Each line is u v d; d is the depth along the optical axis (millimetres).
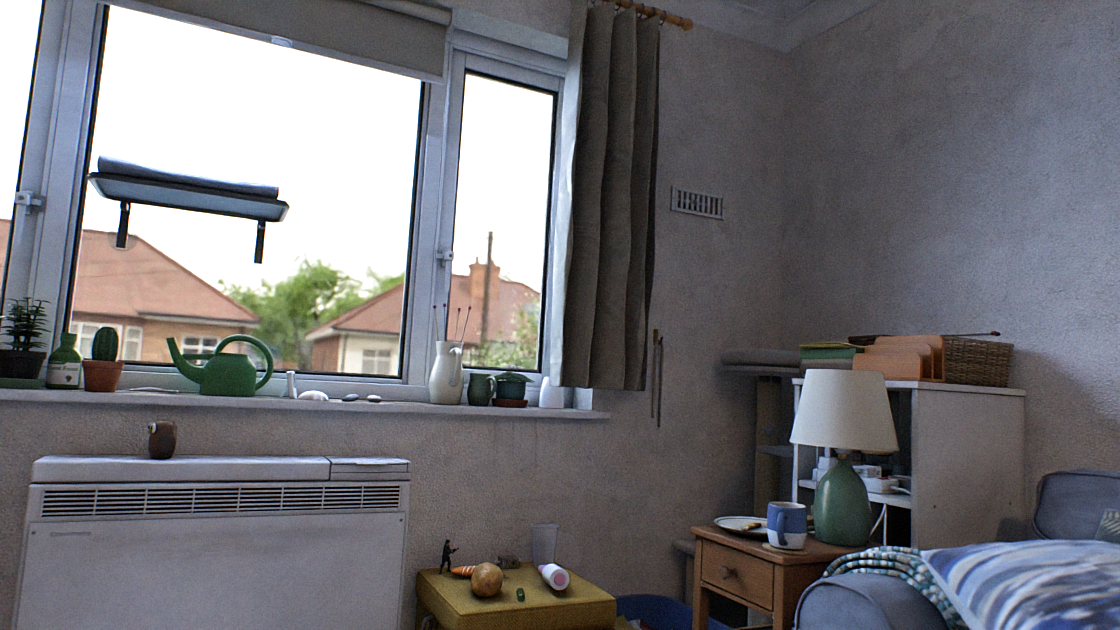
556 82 2535
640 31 2400
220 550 1667
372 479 1850
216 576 1659
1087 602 958
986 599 1041
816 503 1648
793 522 1495
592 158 2244
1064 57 1861
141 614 1588
